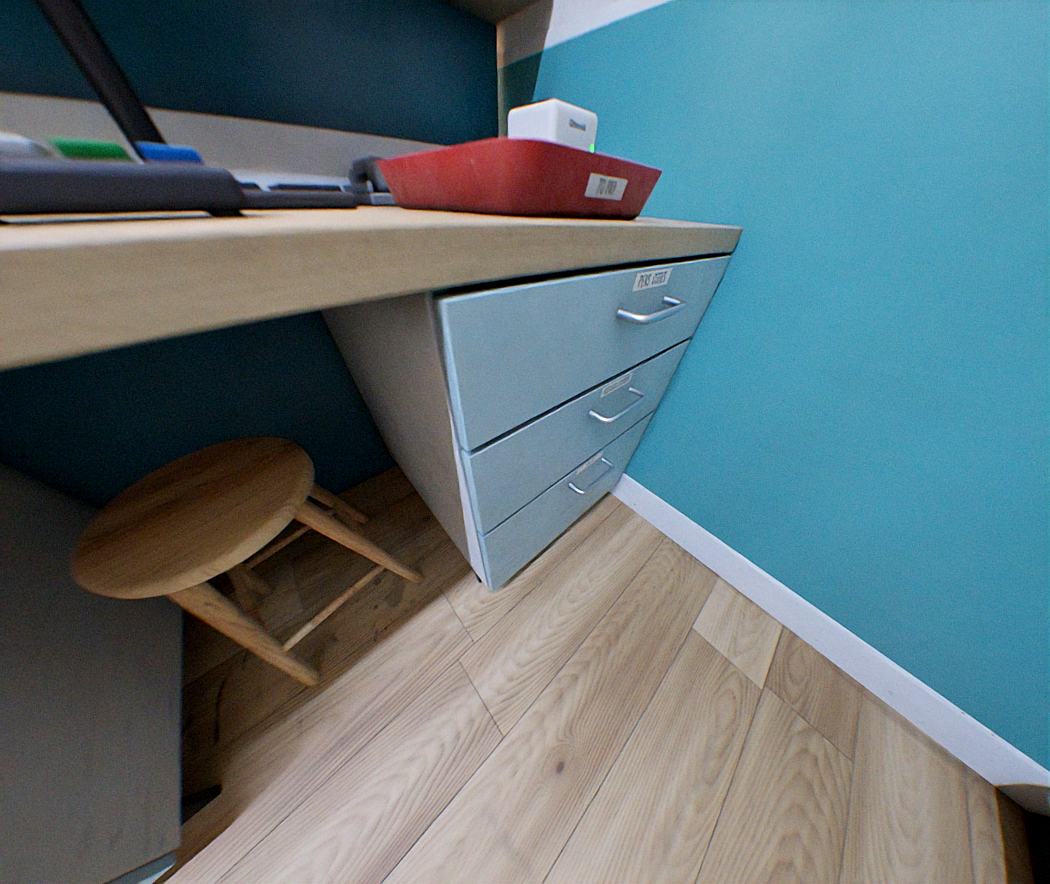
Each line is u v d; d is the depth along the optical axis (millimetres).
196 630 611
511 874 397
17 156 93
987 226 258
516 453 317
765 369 466
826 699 560
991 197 250
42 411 411
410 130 515
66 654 363
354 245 115
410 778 467
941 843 419
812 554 546
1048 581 327
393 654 601
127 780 347
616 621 668
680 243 294
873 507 436
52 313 75
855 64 270
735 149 367
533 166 169
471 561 625
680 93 379
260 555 590
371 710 531
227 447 440
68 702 339
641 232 239
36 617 355
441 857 406
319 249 108
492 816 439
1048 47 202
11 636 324
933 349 320
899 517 416
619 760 492
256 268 99
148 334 90
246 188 203
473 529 407
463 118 556
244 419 611
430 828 427
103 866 288
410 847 412
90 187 98
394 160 251
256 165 402
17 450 414
